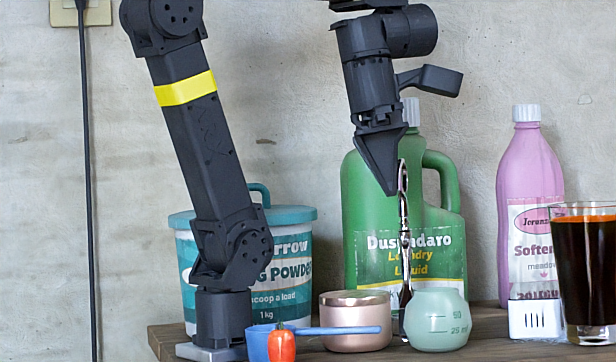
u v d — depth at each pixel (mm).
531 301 1569
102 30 1822
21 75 1804
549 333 1567
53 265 1821
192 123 1501
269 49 1865
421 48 1661
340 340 1528
